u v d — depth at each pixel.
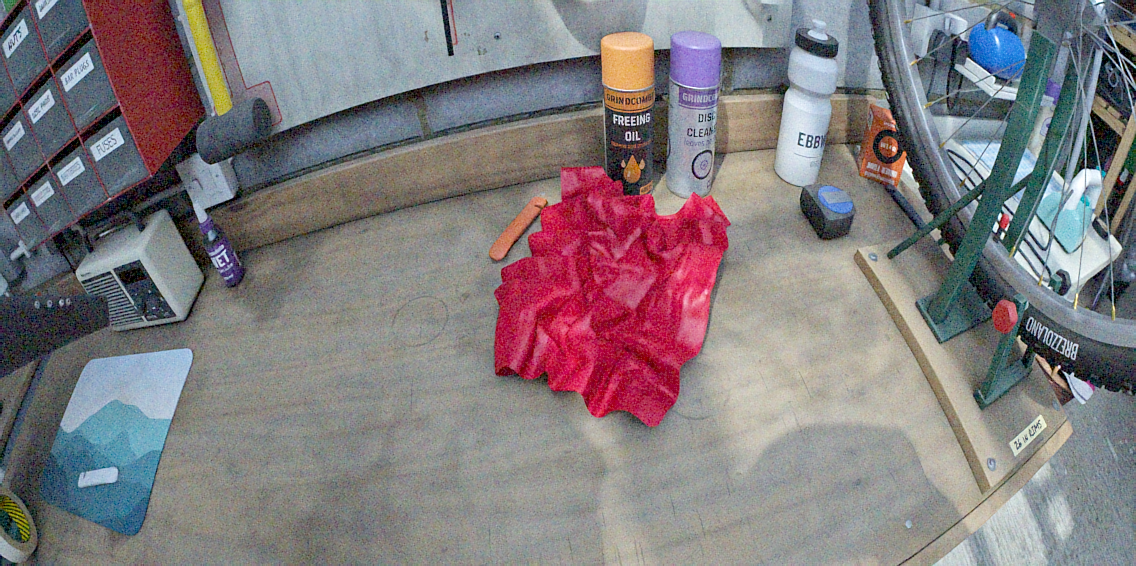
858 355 0.411
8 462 0.356
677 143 0.562
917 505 0.292
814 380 0.402
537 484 0.373
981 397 0.314
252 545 0.332
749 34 0.530
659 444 0.385
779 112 0.634
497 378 0.449
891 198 0.577
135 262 0.453
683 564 0.312
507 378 0.448
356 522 0.354
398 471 0.388
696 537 0.325
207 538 0.331
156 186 0.545
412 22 0.471
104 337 0.550
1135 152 0.635
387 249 0.599
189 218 0.591
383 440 0.410
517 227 0.582
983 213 0.293
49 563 0.255
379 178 0.616
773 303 0.473
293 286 0.572
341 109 0.522
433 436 0.411
